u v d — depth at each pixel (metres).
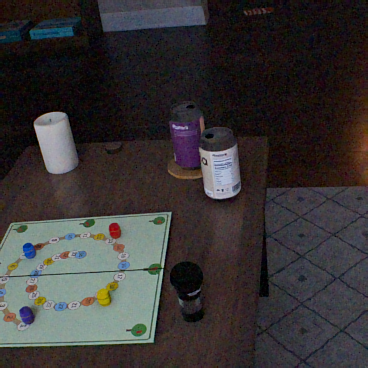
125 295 0.818
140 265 0.871
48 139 1.084
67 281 0.852
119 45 3.157
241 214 0.967
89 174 1.120
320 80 2.501
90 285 0.841
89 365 0.718
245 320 0.765
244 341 0.734
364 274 1.443
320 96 2.361
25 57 3.168
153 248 0.903
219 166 0.952
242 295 0.805
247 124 2.198
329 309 1.353
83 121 2.353
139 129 2.241
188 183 1.061
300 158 1.955
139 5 3.322
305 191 1.776
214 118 2.265
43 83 2.778
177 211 0.989
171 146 1.187
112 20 3.374
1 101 2.640
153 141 1.212
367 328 1.292
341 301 1.371
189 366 0.706
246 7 3.585
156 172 1.104
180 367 0.706
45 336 0.760
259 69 2.664
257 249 0.887
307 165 1.913
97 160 1.164
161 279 0.841
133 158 1.158
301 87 2.452
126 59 2.946
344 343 1.262
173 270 0.735
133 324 0.769
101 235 0.943
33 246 0.903
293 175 1.868
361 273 1.447
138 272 0.858
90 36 3.198
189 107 1.073
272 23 3.254
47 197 1.063
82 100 2.542
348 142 2.021
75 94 2.610
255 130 2.151
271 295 1.409
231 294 0.809
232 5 3.653
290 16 3.347
